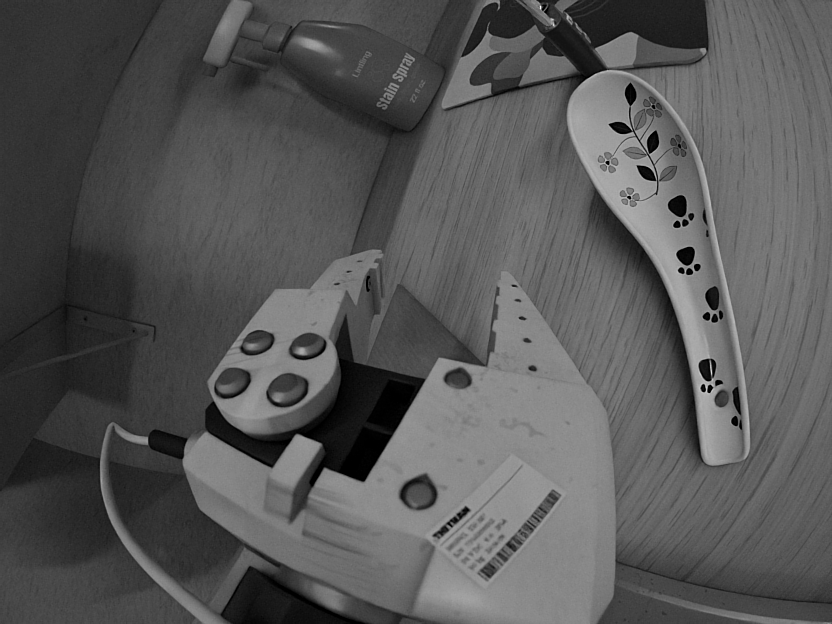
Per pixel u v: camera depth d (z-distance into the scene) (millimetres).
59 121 128
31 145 102
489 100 214
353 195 399
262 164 332
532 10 91
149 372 326
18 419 131
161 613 157
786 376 50
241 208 337
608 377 111
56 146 141
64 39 73
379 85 276
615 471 98
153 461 349
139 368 317
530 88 175
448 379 50
